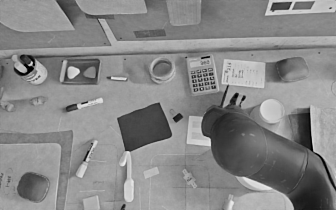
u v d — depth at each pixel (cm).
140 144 102.4
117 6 79.9
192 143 100.9
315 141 96.0
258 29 99.8
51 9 81.4
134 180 98.9
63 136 105.9
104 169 101.0
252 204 93.3
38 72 108.5
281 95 103.6
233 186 95.5
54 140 105.7
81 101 109.8
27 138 106.8
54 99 111.1
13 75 116.0
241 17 93.4
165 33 102.2
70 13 92.0
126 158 101.5
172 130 103.2
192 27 98.8
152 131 103.5
